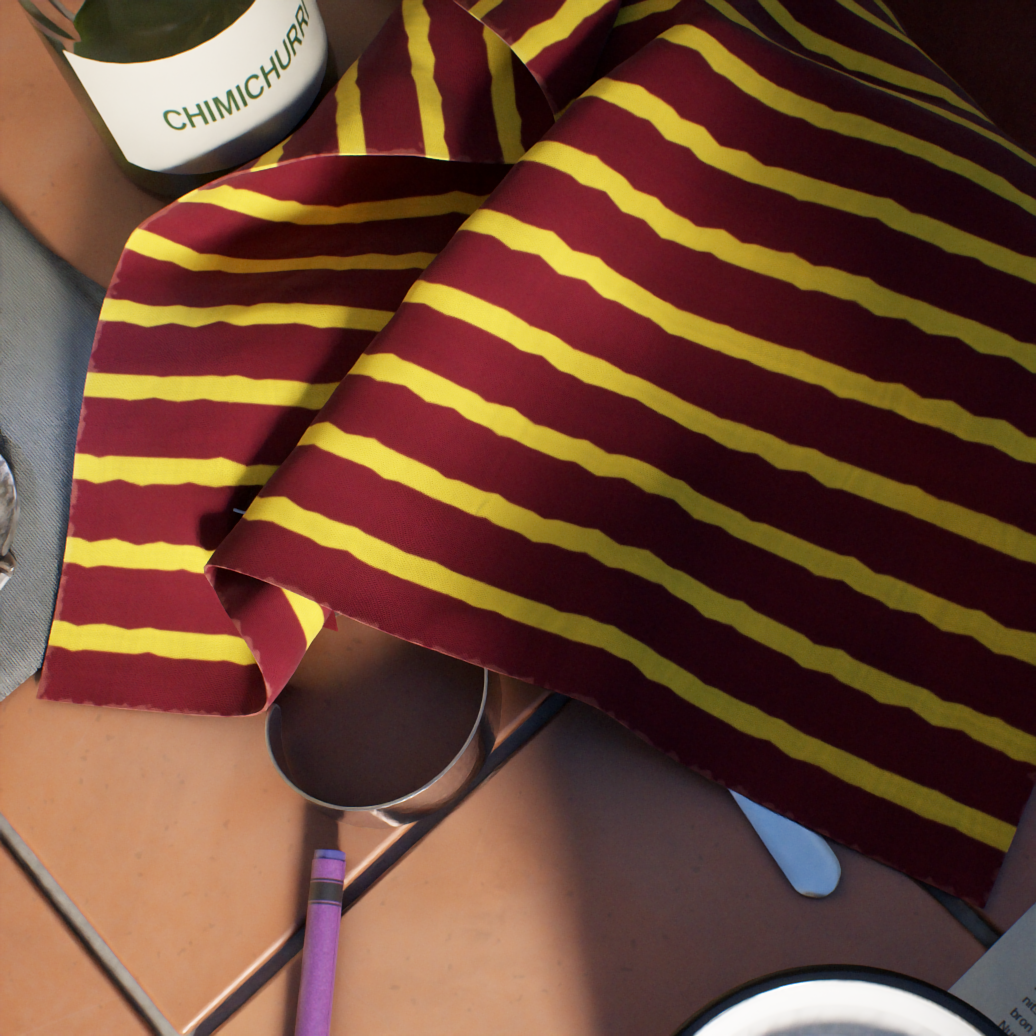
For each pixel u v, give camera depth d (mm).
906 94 516
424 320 475
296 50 493
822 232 477
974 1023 357
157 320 499
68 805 477
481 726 452
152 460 486
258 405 485
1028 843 444
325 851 456
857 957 440
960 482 458
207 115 486
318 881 454
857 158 483
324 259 511
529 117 508
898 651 460
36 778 481
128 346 497
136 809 475
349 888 464
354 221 523
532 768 465
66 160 546
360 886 463
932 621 458
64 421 513
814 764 454
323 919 450
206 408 485
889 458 468
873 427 470
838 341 473
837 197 479
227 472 481
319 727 476
